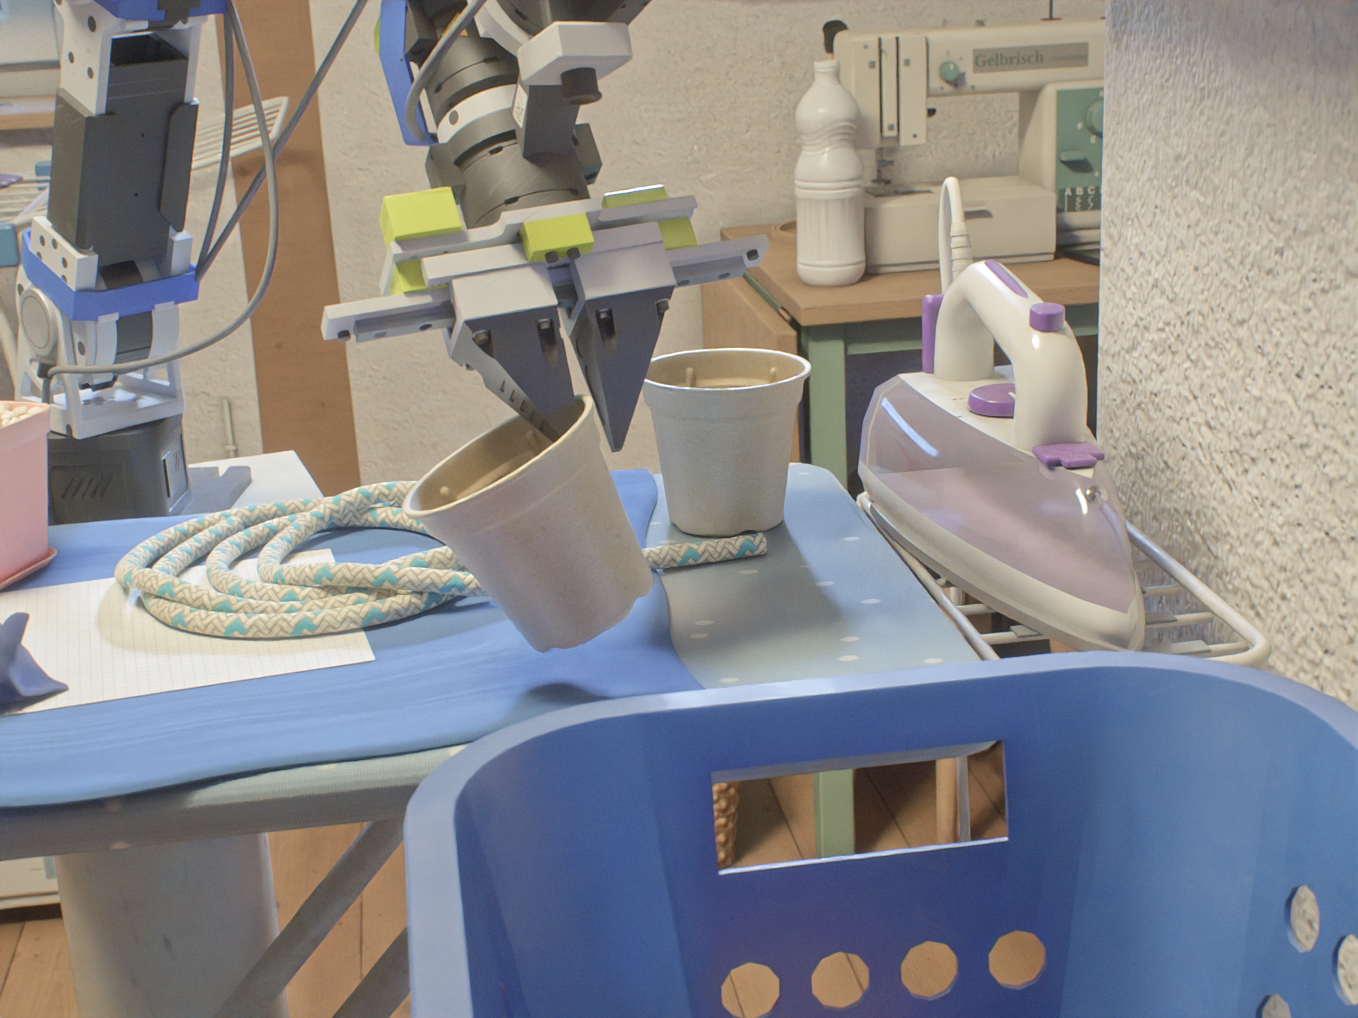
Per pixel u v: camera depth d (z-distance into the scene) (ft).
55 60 9.178
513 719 2.704
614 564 2.736
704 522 3.403
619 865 2.323
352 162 8.940
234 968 4.273
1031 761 2.390
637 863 2.333
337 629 3.040
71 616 3.175
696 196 9.225
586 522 2.699
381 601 3.072
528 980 2.211
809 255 7.788
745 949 2.370
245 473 4.370
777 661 2.874
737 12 8.997
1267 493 3.062
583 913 2.299
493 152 2.807
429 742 2.644
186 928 4.181
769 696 2.342
